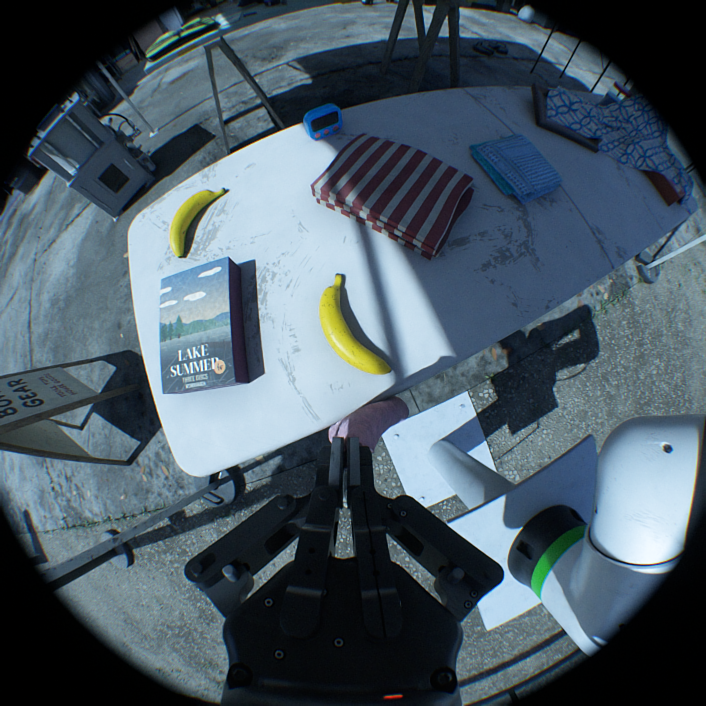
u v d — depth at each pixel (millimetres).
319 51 1541
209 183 443
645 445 140
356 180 364
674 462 105
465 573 74
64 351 1240
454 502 1011
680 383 973
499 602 296
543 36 1648
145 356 397
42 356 1258
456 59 1056
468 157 420
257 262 407
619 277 1100
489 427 1049
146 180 1337
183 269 416
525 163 368
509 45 1534
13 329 1350
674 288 1062
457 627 56
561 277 377
